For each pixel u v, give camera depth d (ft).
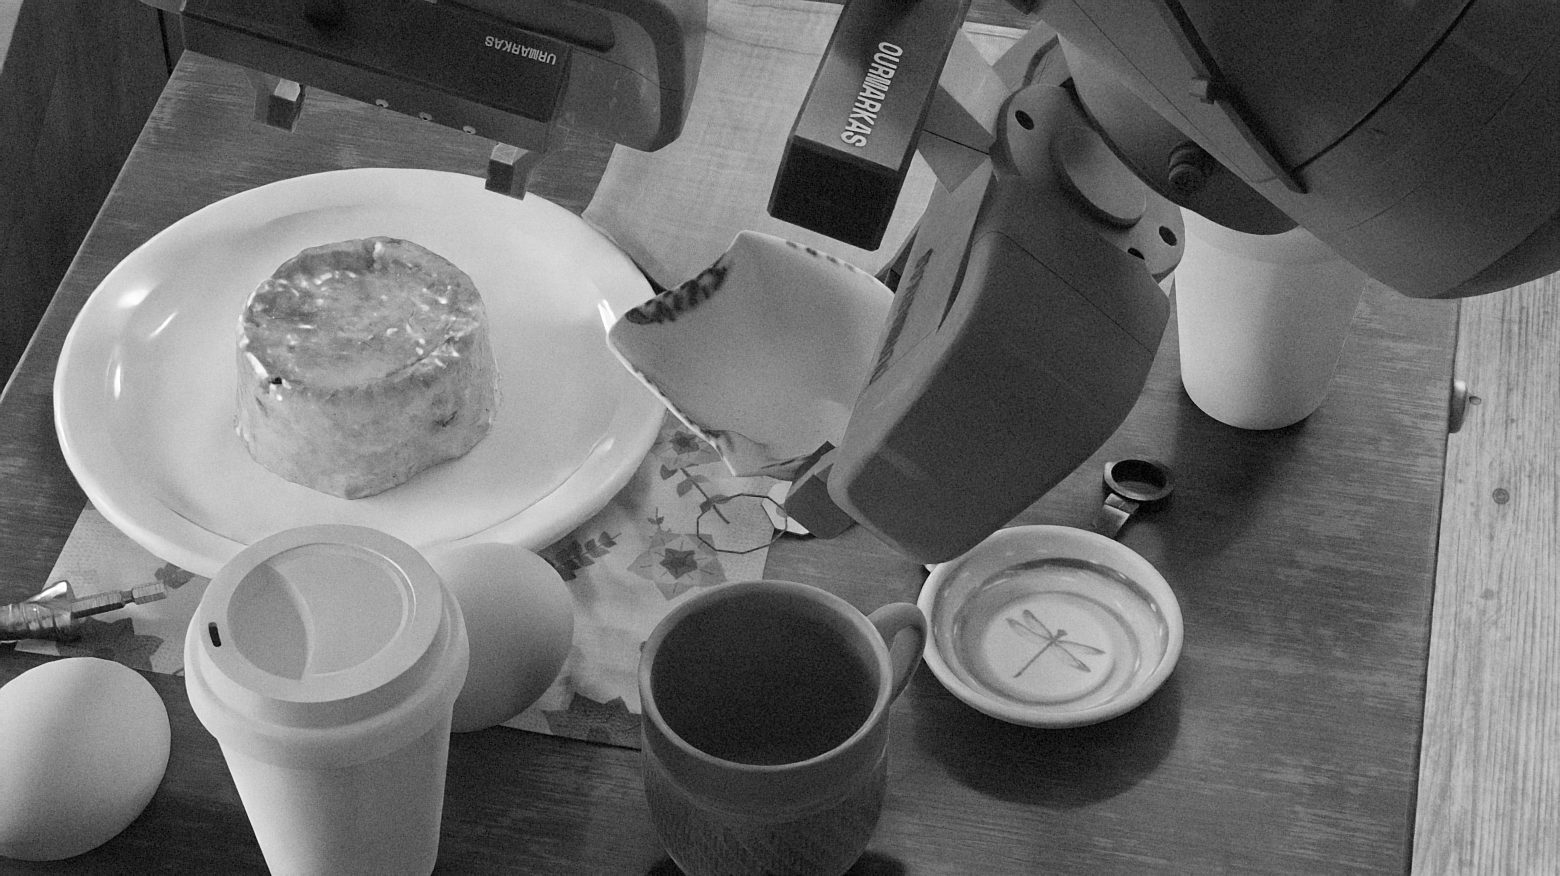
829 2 4.924
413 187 4.521
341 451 4.118
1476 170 2.284
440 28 3.564
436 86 3.542
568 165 4.661
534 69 3.560
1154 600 3.988
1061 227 2.762
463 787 3.867
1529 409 8.591
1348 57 2.250
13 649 4.021
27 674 3.738
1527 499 8.363
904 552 2.771
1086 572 4.047
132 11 6.332
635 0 3.635
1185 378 4.291
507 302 4.409
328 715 3.418
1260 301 4.070
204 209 4.478
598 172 4.650
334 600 3.510
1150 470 4.216
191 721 3.940
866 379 2.873
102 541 4.144
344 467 4.133
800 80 4.770
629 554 4.125
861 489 2.735
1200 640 4.026
